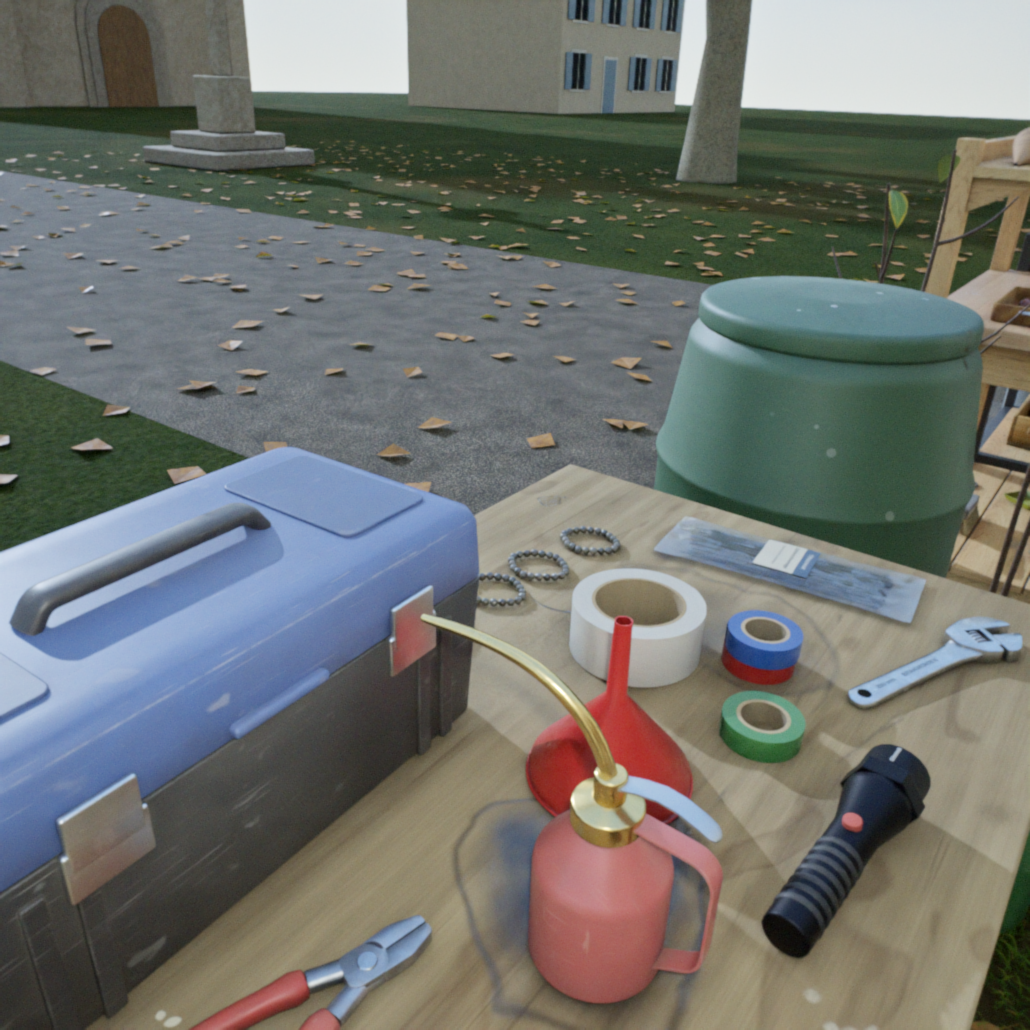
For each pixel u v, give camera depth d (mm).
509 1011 478
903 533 1155
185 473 3046
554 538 975
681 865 571
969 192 1854
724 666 768
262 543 570
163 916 482
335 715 555
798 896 513
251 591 517
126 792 424
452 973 497
